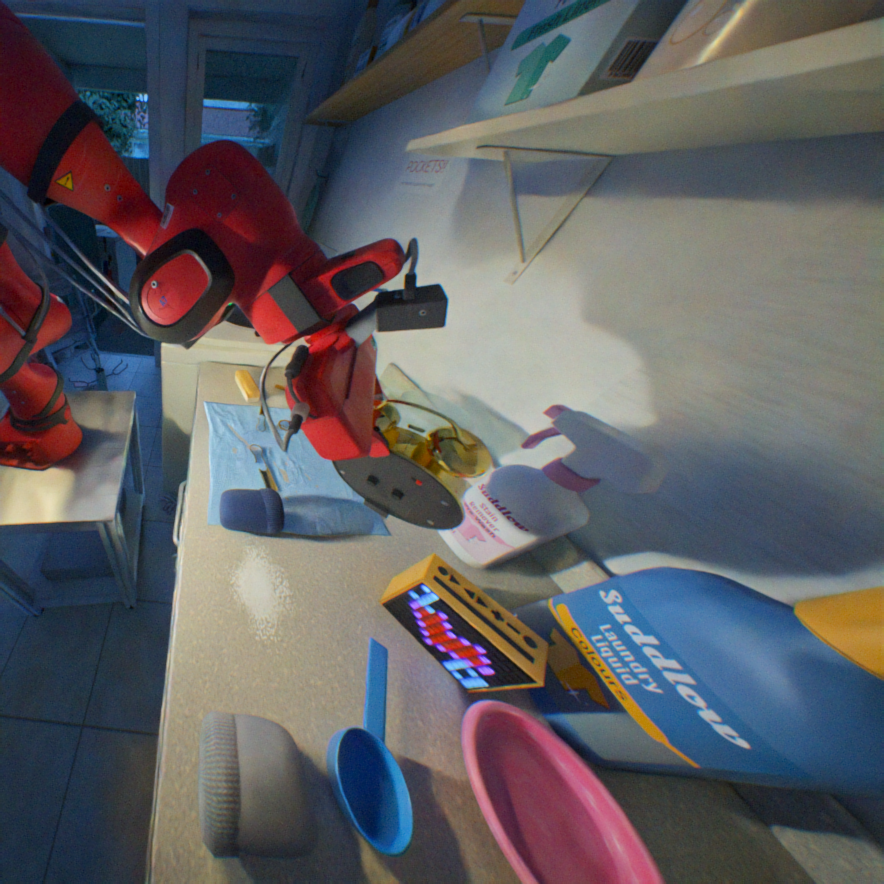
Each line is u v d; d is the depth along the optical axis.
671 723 0.208
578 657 0.259
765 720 0.175
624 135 0.294
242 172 0.200
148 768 0.728
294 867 0.209
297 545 0.402
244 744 0.225
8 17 0.216
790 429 0.254
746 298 0.281
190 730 0.258
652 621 0.222
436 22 0.506
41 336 0.507
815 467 0.243
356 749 0.254
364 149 1.058
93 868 0.617
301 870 0.208
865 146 0.236
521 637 0.258
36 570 0.954
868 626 0.157
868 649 0.156
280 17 1.167
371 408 0.229
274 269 0.212
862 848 0.204
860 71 0.152
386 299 0.211
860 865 0.204
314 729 0.264
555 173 0.451
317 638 0.318
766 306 0.271
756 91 0.182
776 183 0.272
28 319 0.481
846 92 0.174
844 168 0.243
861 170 0.236
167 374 0.896
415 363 0.704
